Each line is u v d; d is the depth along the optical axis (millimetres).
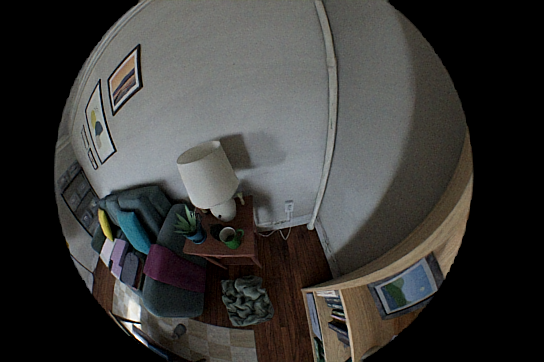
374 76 217
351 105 414
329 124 539
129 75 237
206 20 210
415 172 160
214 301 568
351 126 462
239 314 449
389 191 283
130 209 476
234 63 395
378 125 295
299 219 1093
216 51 343
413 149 160
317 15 206
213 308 509
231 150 651
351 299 136
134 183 696
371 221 378
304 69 428
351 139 486
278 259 893
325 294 271
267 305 544
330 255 744
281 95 506
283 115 566
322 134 637
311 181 838
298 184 841
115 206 463
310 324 322
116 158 521
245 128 589
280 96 509
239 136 611
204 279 627
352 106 410
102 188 657
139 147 537
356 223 492
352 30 154
